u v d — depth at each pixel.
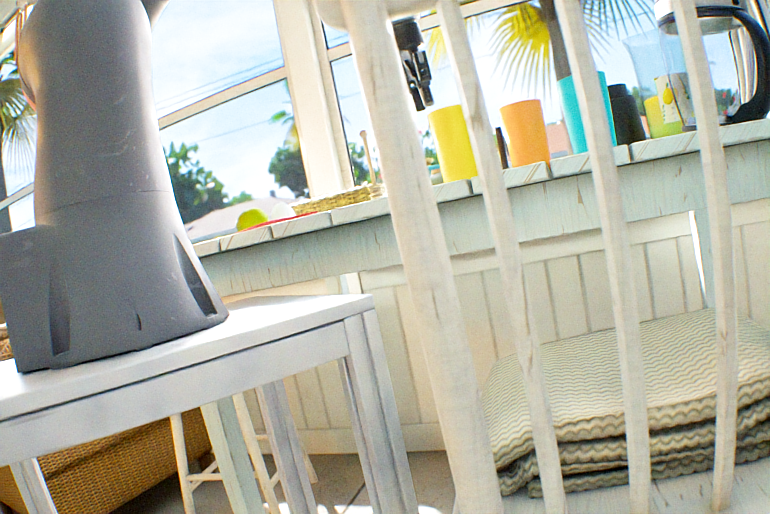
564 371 0.524
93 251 0.469
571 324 1.355
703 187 0.576
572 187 0.633
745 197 0.559
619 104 0.866
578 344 0.607
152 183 0.523
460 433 0.337
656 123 0.801
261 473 1.211
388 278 1.510
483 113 0.293
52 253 0.468
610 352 0.550
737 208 1.156
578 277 1.331
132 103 0.492
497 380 0.595
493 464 0.355
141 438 1.374
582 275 1.325
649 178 0.598
